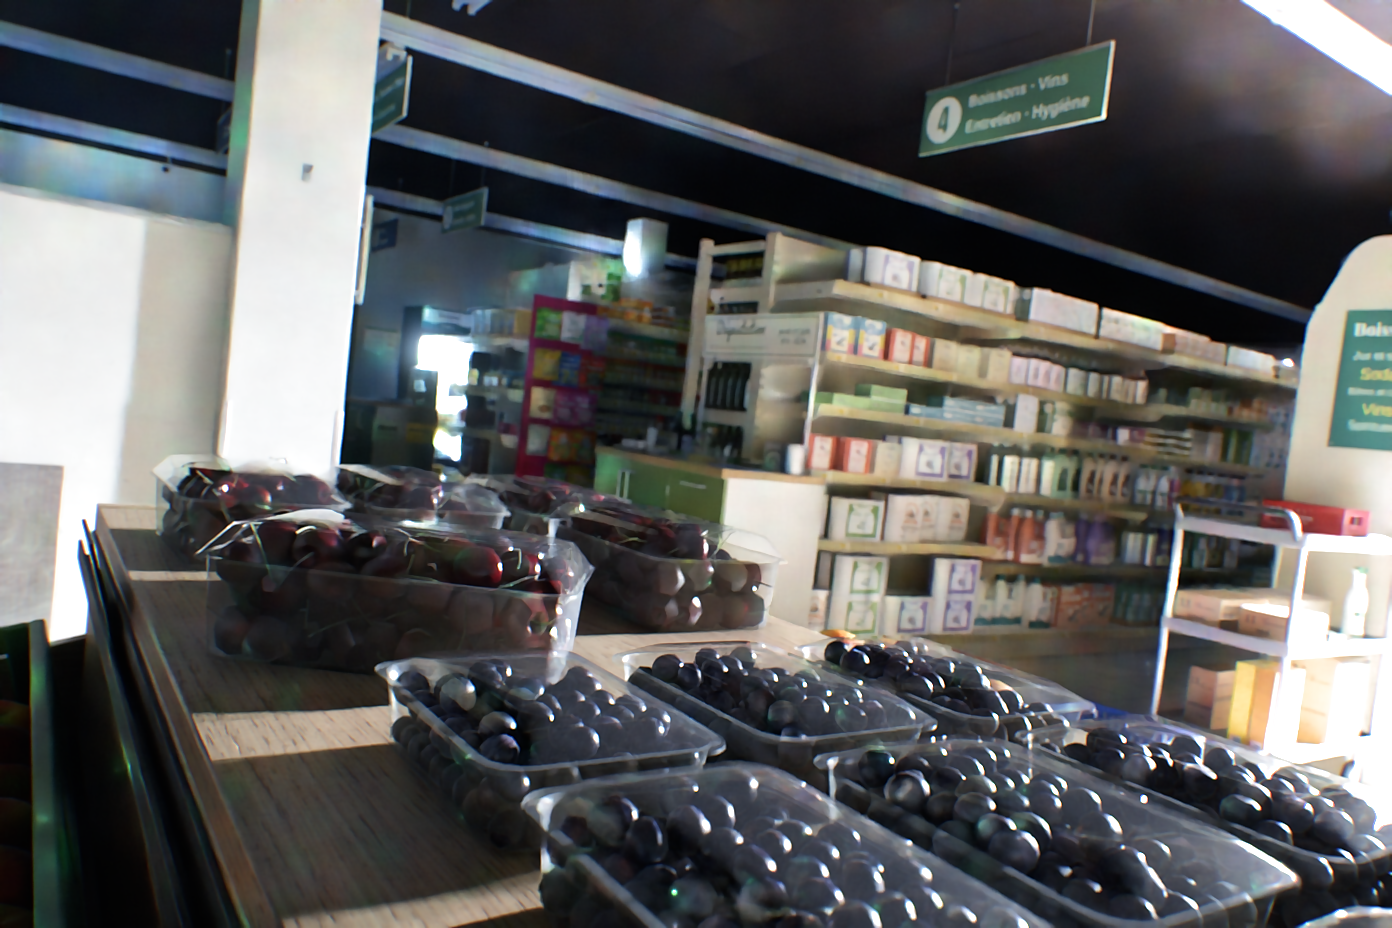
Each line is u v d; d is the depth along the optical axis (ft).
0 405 7.870
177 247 8.431
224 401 8.508
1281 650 10.743
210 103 23.993
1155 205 23.222
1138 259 28.841
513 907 0.952
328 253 8.853
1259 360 21.826
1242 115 16.880
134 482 8.437
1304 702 11.894
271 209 8.560
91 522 8.294
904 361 15.887
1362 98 15.562
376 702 1.510
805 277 16.366
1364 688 12.047
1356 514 12.152
